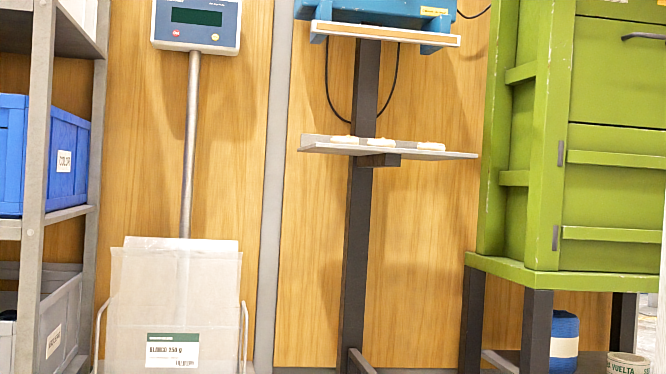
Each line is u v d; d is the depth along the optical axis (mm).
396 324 1906
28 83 1708
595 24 1541
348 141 1530
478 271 1853
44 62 1124
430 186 1916
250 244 1823
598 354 1918
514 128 1782
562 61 1506
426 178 1913
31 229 1125
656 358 1077
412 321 1915
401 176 1899
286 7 1837
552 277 1492
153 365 1382
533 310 1486
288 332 1849
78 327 1698
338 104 1860
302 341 1856
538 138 1527
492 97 1793
